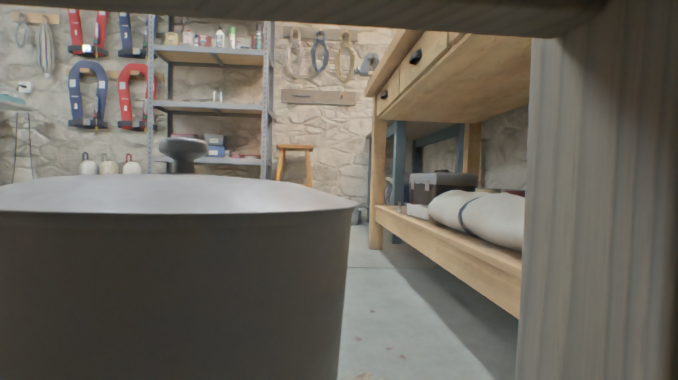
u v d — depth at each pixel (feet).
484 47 3.254
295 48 11.857
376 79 6.207
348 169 12.157
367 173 12.210
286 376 0.776
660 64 0.275
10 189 0.721
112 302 0.621
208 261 0.657
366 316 3.739
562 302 0.375
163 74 11.518
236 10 0.346
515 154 6.391
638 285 0.288
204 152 1.012
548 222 0.401
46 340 0.625
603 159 0.326
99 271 0.614
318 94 11.906
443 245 3.471
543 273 0.407
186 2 0.333
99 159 11.541
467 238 3.260
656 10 0.279
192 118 11.705
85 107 11.442
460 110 6.116
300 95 11.773
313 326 0.826
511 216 2.545
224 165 11.845
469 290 4.751
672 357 0.265
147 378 0.644
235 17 0.361
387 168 12.254
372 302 4.177
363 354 2.916
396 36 4.616
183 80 11.633
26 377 0.637
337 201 0.915
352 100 11.998
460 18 0.349
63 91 11.373
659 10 0.277
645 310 0.281
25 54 11.244
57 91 11.359
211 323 0.671
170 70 11.577
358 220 11.211
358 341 3.150
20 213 0.592
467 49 3.316
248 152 11.885
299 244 0.764
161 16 11.499
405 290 4.675
